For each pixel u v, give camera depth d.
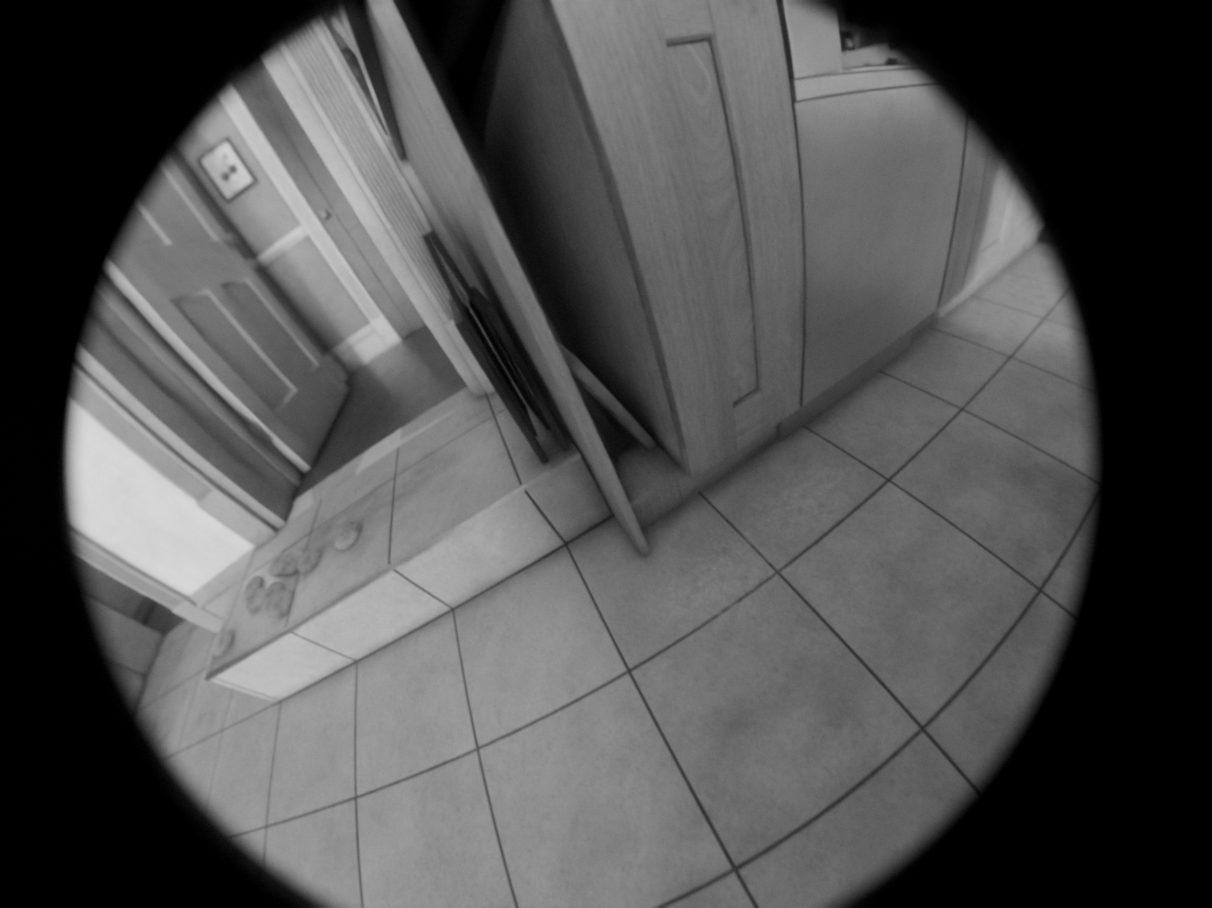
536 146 0.400
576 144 0.319
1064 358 0.571
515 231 0.769
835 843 0.294
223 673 0.622
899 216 0.477
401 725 0.619
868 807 0.306
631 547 0.748
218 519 0.856
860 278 0.524
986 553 0.437
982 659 0.351
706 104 0.295
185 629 1.222
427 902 0.368
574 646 0.635
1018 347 0.661
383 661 0.751
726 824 0.359
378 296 2.068
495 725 0.569
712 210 0.371
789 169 0.363
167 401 0.713
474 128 0.564
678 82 0.274
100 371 0.539
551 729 0.536
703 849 0.346
